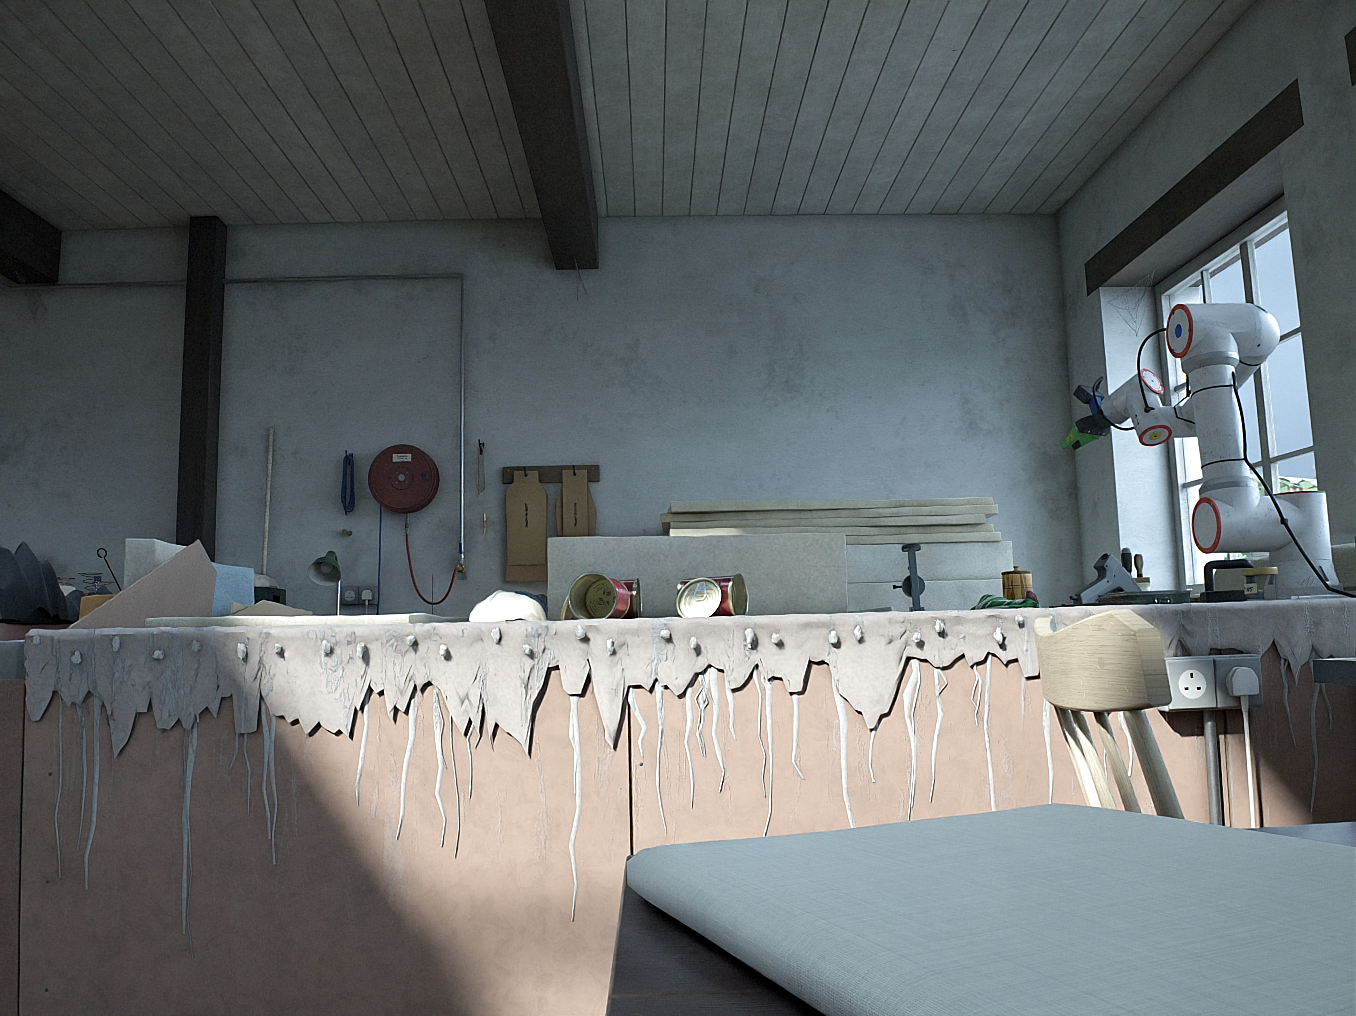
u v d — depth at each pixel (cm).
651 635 178.3
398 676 176.5
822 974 32.0
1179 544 478.7
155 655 174.6
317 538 515.3
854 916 35.9
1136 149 453.2
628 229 540.0
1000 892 38.3
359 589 508.3
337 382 525.5
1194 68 400.8
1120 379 491.2
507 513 514.6
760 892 39.9
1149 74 406.3
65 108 408.1
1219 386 214.0
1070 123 447.2
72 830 172.7
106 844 172.6
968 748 178.9
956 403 533.6
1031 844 46.8
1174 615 181.6
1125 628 94.8
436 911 172.9
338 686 175.9
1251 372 230.2
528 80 350.5
